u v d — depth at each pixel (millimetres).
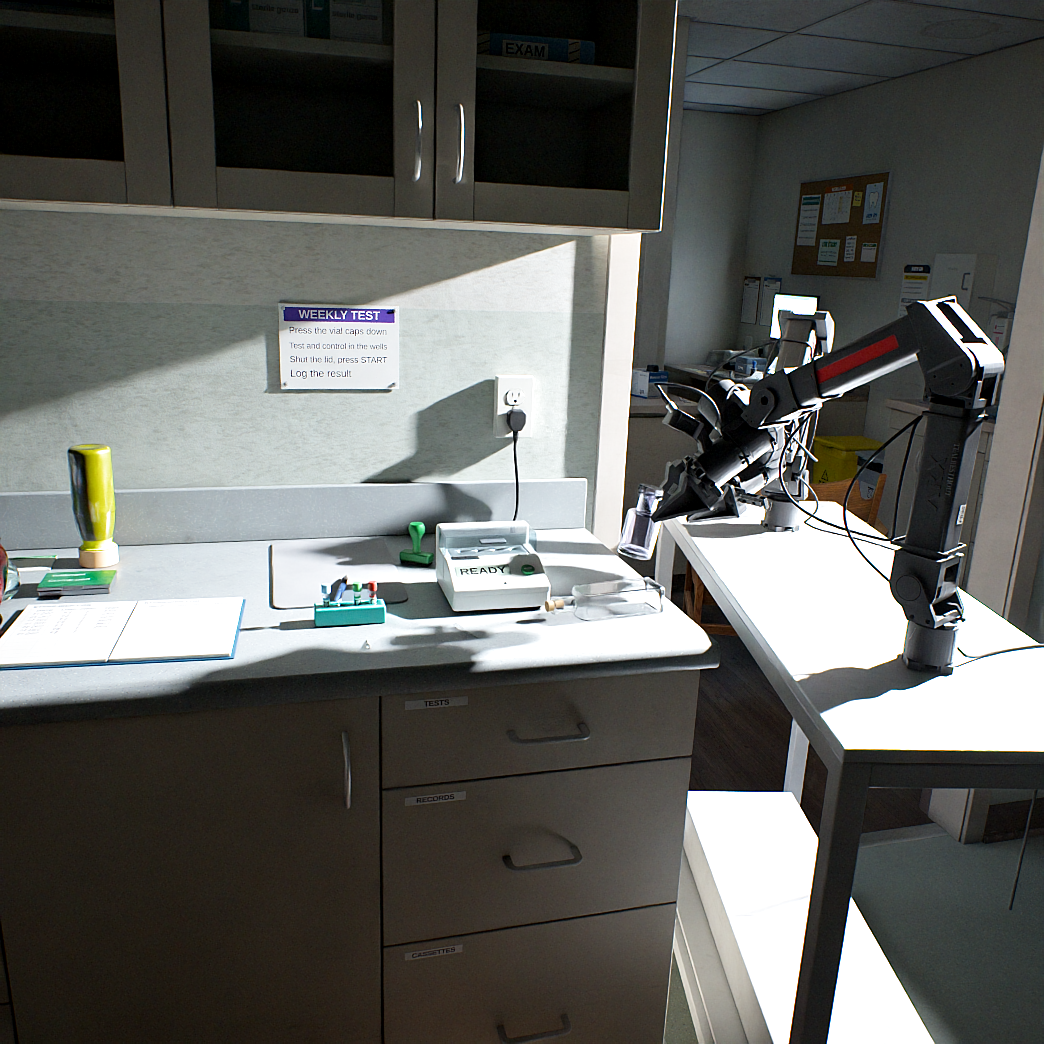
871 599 1392
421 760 1253
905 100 4830
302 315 1621
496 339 1726
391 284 1649
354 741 1220
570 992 1432
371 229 1615
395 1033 1367
